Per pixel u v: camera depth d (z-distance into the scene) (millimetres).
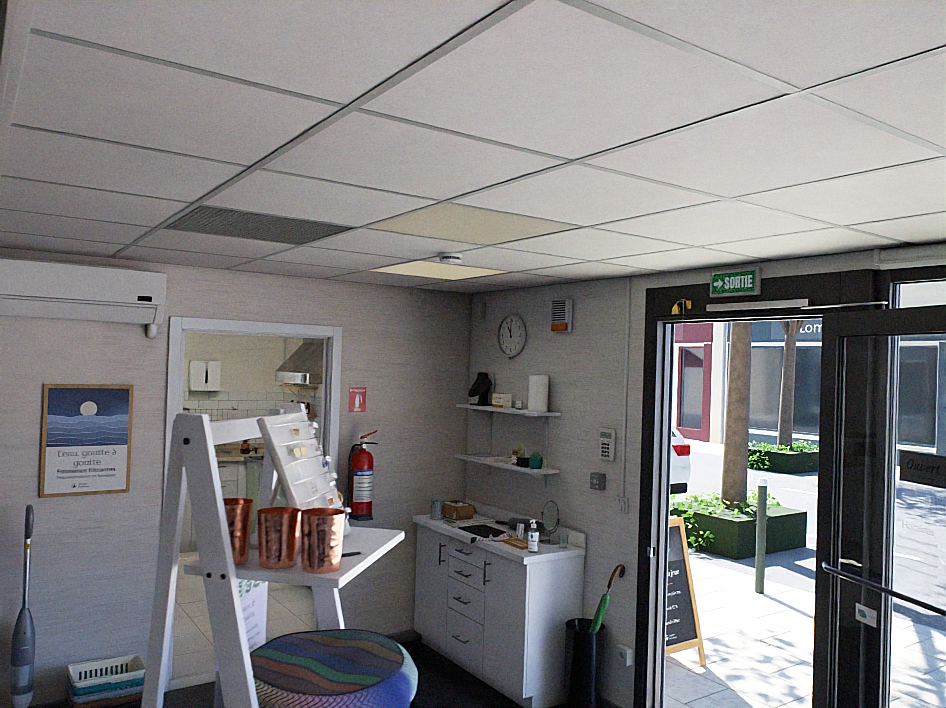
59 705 3832
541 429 4588
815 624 3008
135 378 4033
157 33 1178
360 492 4616
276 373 7004
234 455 7336
